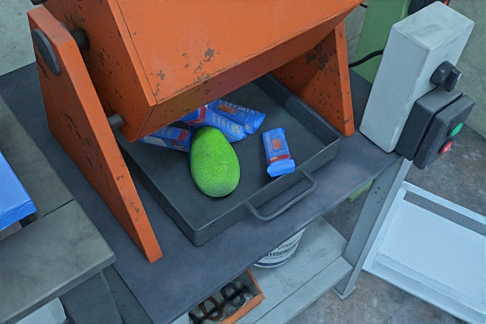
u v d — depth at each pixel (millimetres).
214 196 709
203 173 686
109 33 483
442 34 655
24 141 420
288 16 559
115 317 448
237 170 704
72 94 544
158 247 662
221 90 632
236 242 688
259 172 760
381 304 1279
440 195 1498
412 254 1355
